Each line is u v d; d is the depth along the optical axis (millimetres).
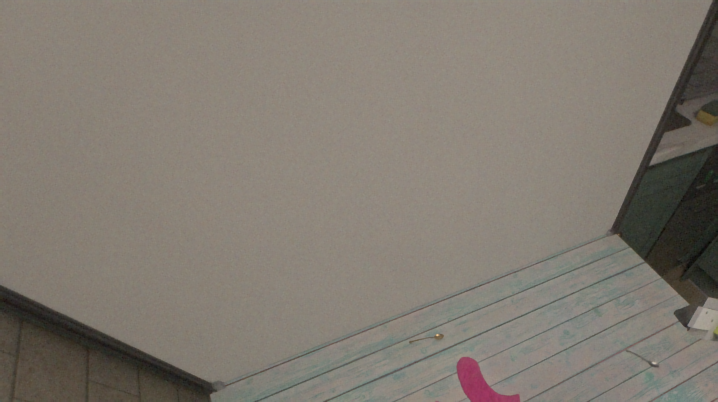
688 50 604
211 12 307
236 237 484
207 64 332
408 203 579
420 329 807
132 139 350
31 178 336
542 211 774
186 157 383
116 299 472
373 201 544
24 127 308
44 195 351
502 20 425
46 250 389
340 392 719
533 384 748
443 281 806
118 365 686
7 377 489
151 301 499
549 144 625
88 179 358
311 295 641
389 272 693
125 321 504
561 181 723
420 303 832
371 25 369
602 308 863
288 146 424
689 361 796
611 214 930
